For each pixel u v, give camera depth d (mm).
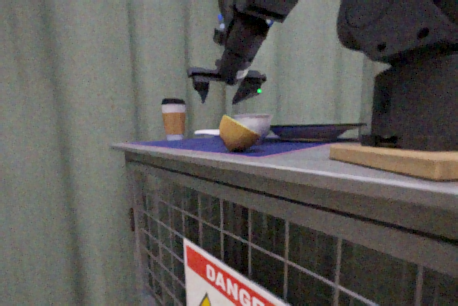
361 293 588
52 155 478
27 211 457
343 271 617
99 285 592
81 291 562
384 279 549
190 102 761
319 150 267
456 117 124
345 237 162
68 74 505
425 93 129
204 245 853
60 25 488
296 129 390
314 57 612
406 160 123
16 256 452
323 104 629
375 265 556
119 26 555
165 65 657
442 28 112
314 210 179
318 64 614
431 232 127
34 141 455
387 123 147
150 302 514
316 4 593
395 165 129
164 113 524
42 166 468
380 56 138
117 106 568
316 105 630
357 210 154
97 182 548
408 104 135
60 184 493
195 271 326
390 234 142
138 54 617
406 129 137
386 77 147
